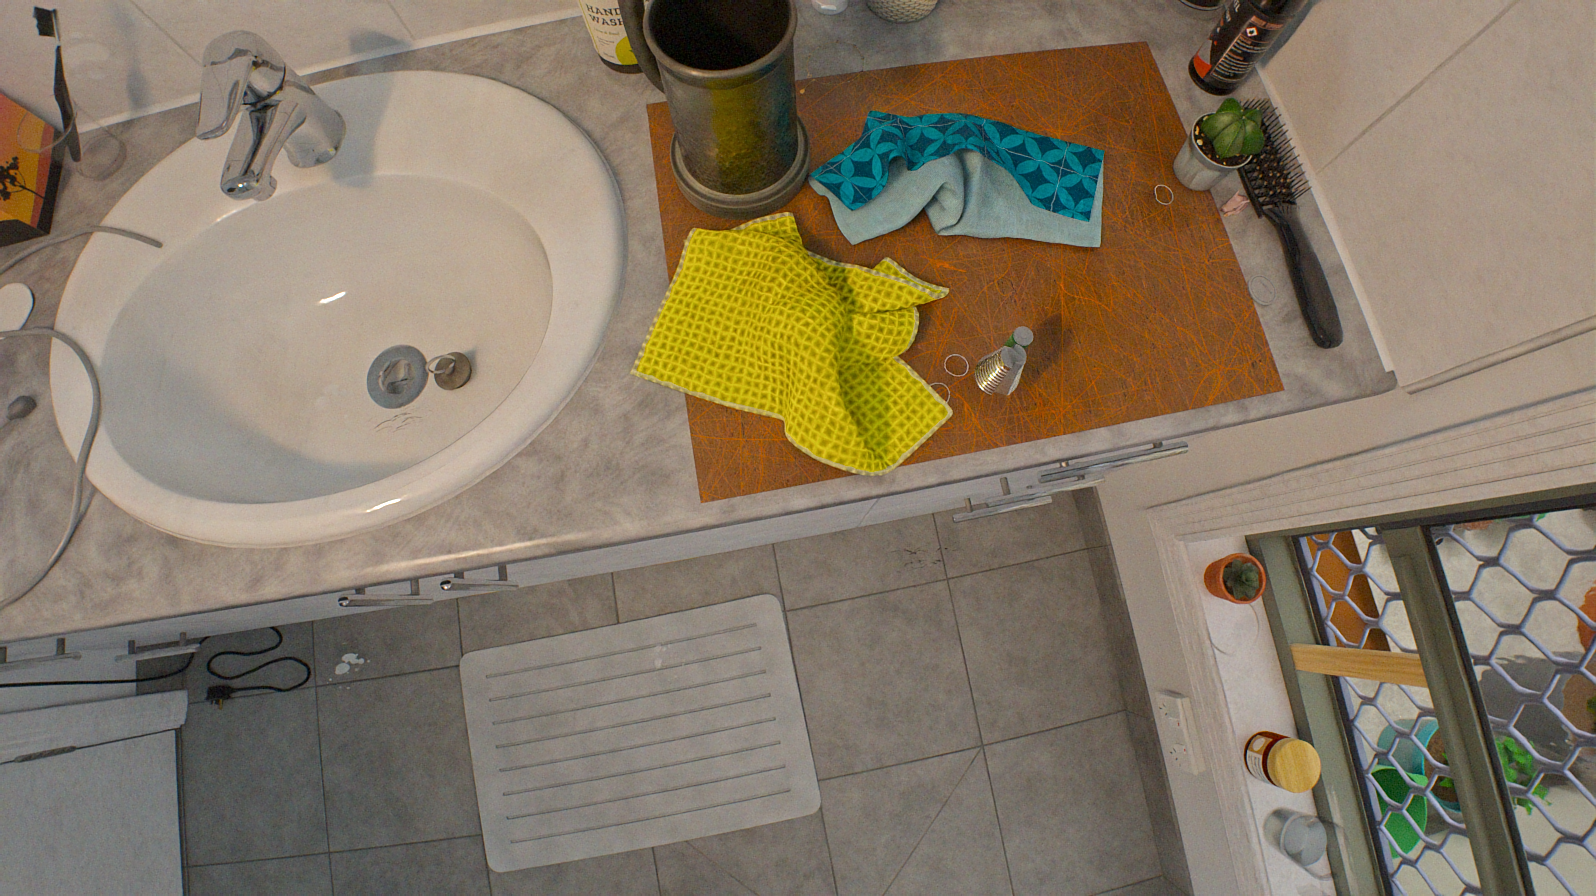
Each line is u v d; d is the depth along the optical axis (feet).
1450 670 2.015
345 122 1.863
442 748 3.777
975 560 4.093
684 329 1.733
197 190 1.808
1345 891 2.581
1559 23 1.155
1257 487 2.390
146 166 1.890
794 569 4.072
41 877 2.753
